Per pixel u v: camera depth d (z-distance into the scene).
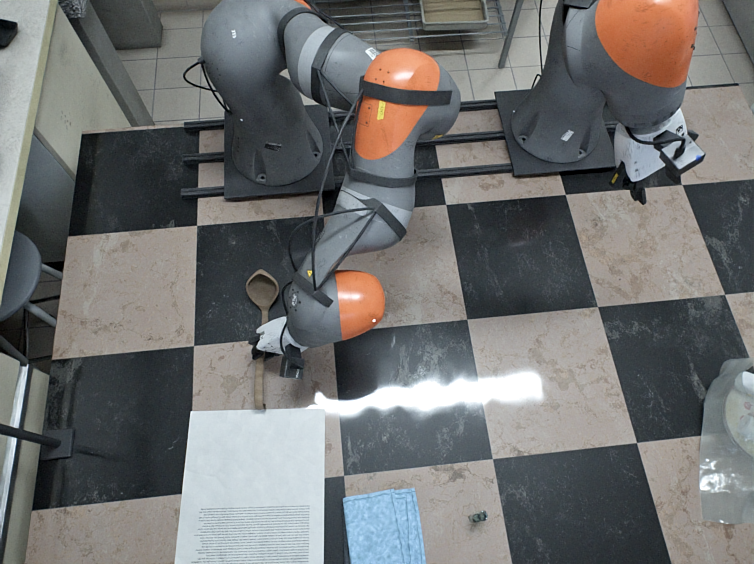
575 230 1.412
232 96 1.144
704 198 1.458
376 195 0.918
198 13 2.696
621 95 0.732
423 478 1.164
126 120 2.012
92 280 1.332
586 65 0.716
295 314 0.969
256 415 1.210
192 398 1.222
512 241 1.396
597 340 1.294
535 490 1.158
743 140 1.537
